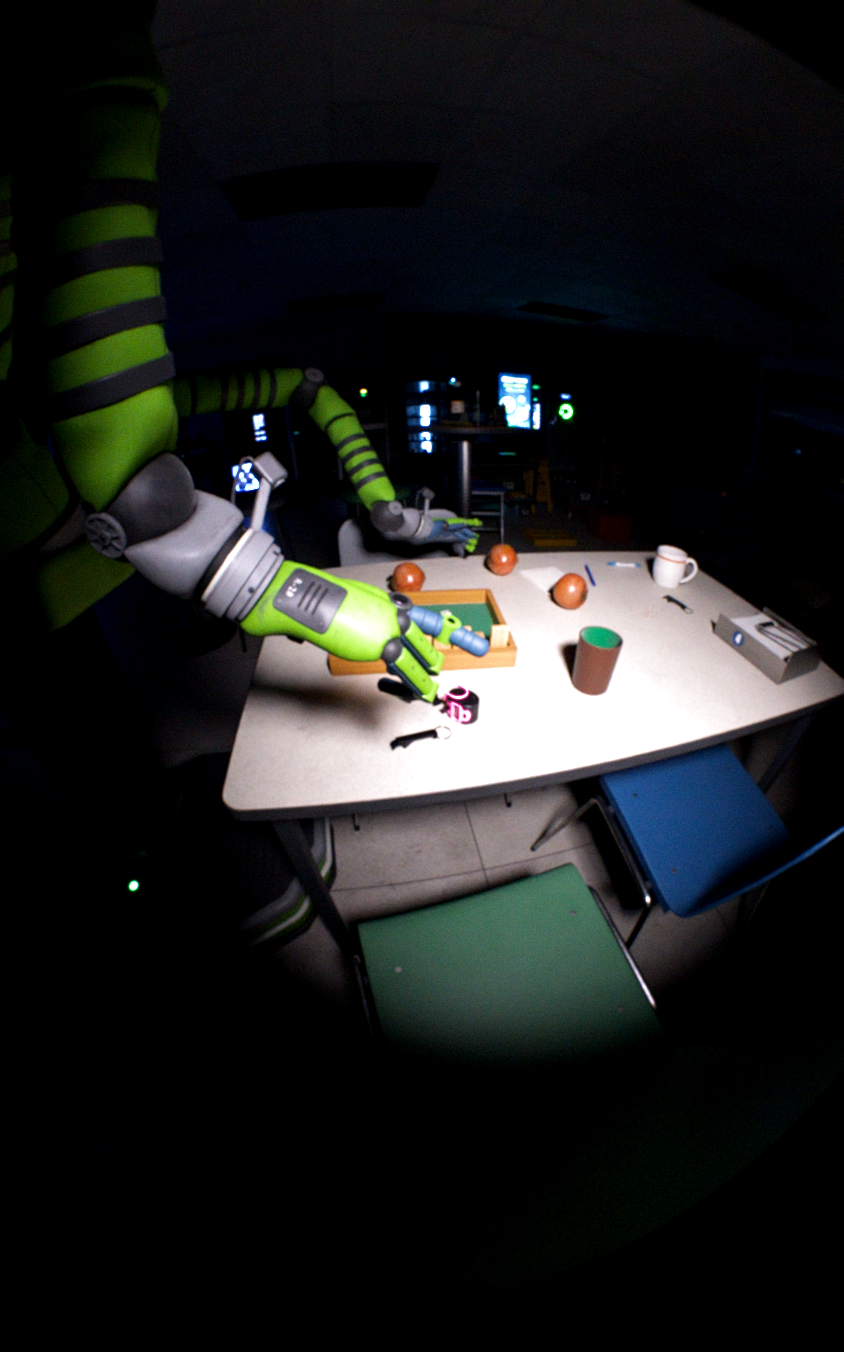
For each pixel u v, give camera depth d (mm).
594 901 594
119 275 98
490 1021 457
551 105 462
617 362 5748
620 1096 276
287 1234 271
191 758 1167
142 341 133
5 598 306
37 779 1383
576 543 3445
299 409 5413
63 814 1245
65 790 657
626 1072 332
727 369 4885
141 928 927
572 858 1112
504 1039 431
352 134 757
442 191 1345
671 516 1927
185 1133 460
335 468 5705
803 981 586
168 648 2260
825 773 1164
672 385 5988
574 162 860
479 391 6025
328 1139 508
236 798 467
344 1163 457
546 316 4312
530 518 4138
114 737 762
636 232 1457
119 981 774
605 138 597
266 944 839
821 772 1174
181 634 2348
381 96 495
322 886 673
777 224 663
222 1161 417
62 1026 605
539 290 3212
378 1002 488
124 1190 259
